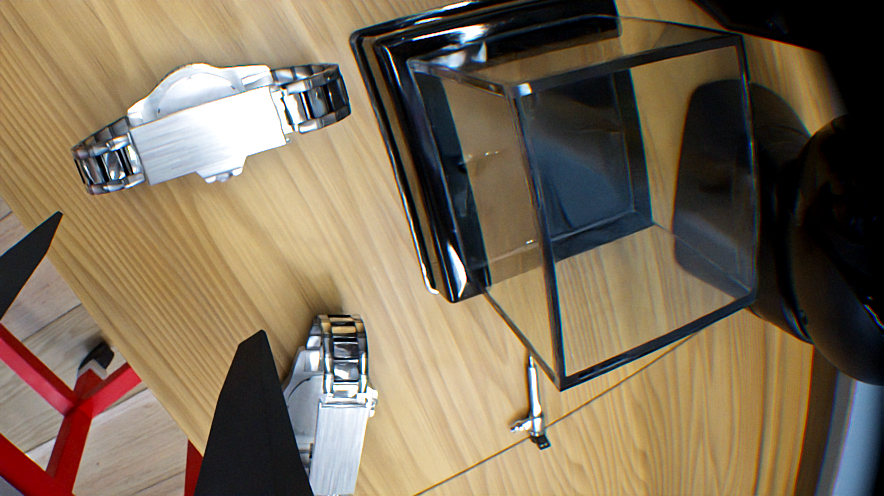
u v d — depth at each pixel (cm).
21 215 23.1
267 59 20.1
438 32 17.2
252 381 15.9
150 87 20.7
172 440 121.9
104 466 125.7
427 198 20.1
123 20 19.5
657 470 28.9
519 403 26.7
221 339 25.5
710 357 25.1
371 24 19.3
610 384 26.1
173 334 25.5
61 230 23.4
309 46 19.8
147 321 25.2
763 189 15.9
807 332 14.6
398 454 28.2
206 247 23.6
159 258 23.9
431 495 29.5
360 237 23.2
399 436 27.7
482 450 28.0
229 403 16.4
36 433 122.2
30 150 21.9
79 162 18.5
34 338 111.8
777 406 26.7
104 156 17.9
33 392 117.5
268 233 23.3
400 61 17.8
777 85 17.6
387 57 17.8
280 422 15.0
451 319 24.7
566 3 16.1
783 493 30.7
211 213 23.0
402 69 17.9
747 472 29.3
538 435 26.6
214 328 25.3
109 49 20.1
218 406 16.8
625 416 27.0
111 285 24.5
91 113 21.2
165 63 20.3
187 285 24.4
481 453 28.1
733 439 27.9
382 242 23.3
